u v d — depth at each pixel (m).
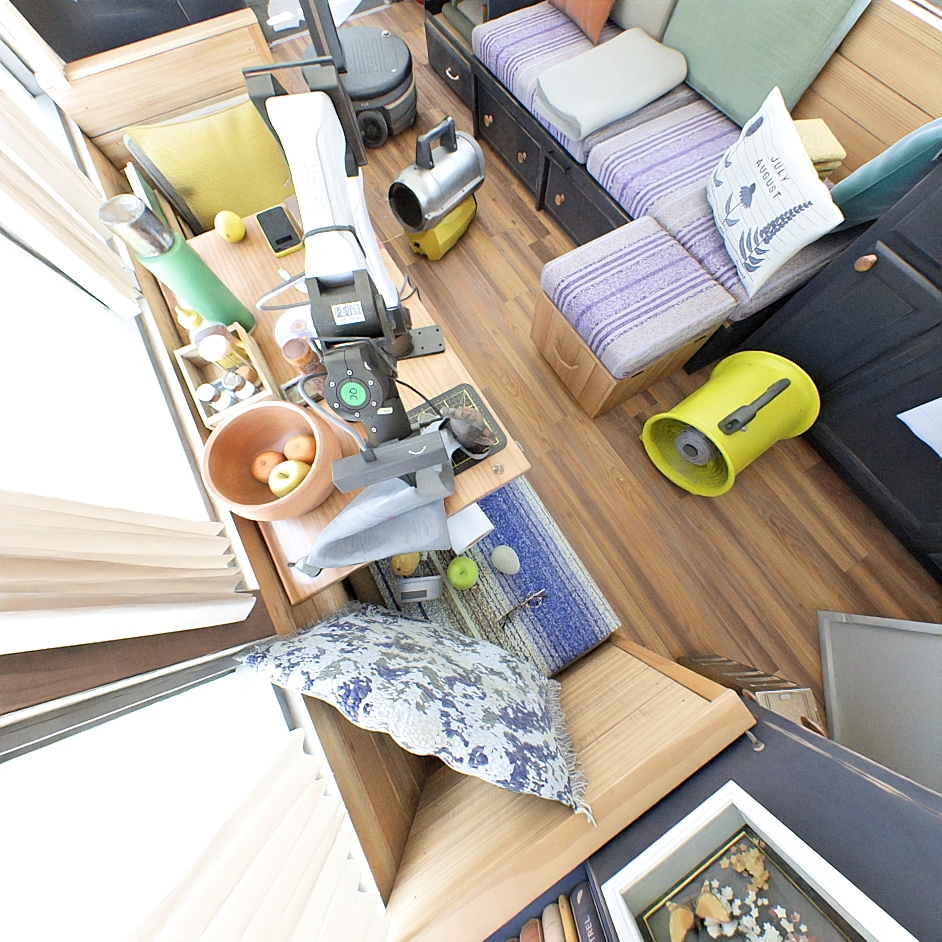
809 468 1.470
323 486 0.591
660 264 1.185
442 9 2.026
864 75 1.162
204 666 0.433
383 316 0.395
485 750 0.453
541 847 0.412
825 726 1.202
